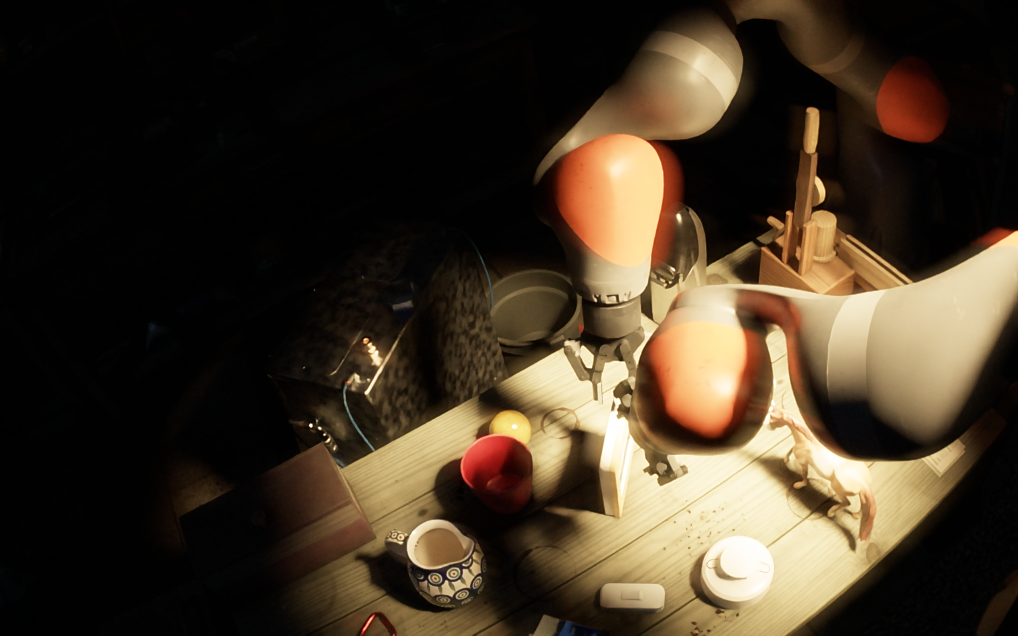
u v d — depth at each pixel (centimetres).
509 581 105.7
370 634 103.4
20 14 184.3
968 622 141.5
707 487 109.7
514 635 99.5
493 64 222.1
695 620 95.4
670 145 300.0
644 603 97.2
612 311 91.9
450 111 293.0
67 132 217.8
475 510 115.4
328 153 213.7
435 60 208.3
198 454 234.0
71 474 238.5
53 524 223.1
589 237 84.7
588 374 100.7
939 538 146.3
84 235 185.5
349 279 148.9
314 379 131.6
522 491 107.9
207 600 117.8
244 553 102.4
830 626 156.0
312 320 142.5
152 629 114.7
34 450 219.7
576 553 106.8
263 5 231.5
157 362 234.0
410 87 213.7
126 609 195.8
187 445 237.9
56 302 195.1
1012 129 269.0
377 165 291.9
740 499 106.8
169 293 243.3
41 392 238.1
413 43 217.0
